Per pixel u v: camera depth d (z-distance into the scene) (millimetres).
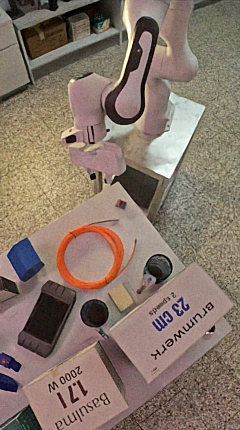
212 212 1903
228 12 2819
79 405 622
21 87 2248
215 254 1793
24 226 1826
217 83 2376
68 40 2306
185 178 1996
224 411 1448
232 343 1588
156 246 1018
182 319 643
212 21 2737
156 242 1023
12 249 903
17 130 2114
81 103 709
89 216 1053
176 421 1426
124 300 934
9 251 915
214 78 2398
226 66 2469
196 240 1825
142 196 1654
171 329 634
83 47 2333
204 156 2073
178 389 1489
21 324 902
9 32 1753
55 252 998
